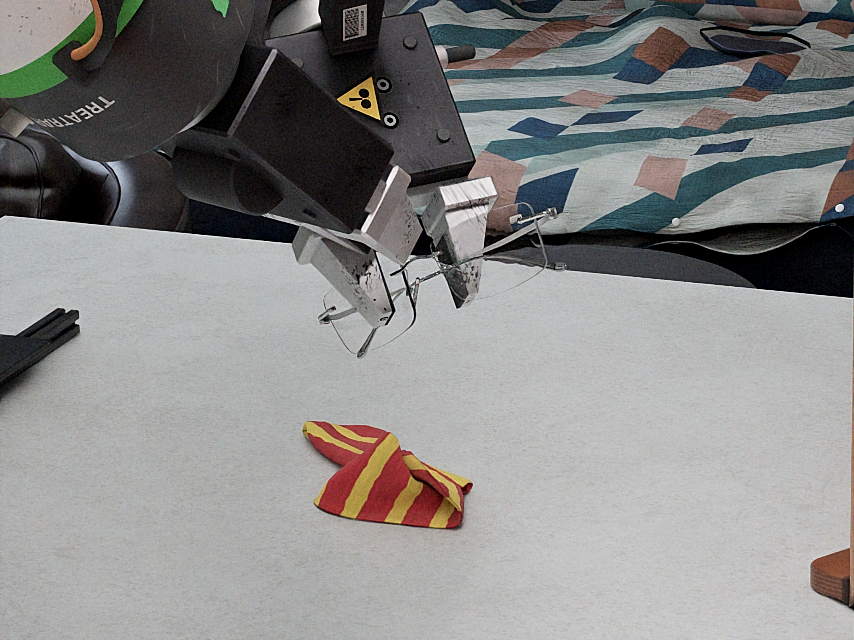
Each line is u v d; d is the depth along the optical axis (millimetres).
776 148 3354
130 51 791
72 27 773
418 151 994
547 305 1896
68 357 1743
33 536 1408
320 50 1001
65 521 1431
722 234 3254
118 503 1462
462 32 4048
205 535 1414
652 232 3194
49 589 1332
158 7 790
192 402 1649
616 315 1873
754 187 3214
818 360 1769
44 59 779
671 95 3720
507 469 1532
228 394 1667
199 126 851
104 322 1829
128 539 1406
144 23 789
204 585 1342
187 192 898
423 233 3379
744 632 1293
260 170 864
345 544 1404
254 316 1852
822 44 4140
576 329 1834
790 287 3244
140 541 1403
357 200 892
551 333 1823
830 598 1340
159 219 2950
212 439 1577
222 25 813
